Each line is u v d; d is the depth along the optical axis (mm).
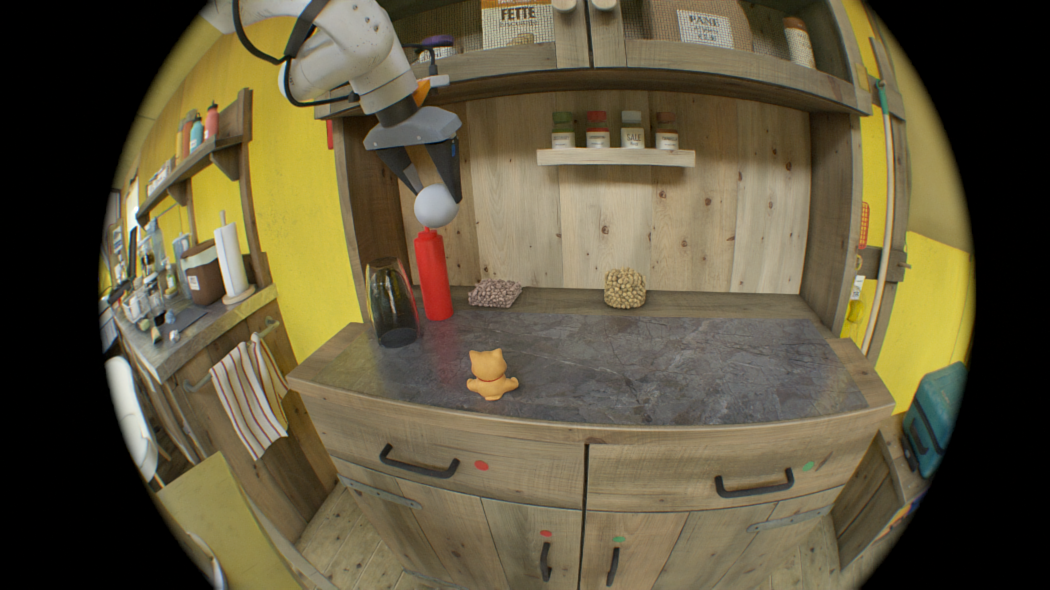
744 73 402
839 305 540
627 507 495
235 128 839
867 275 623
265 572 173
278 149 942
